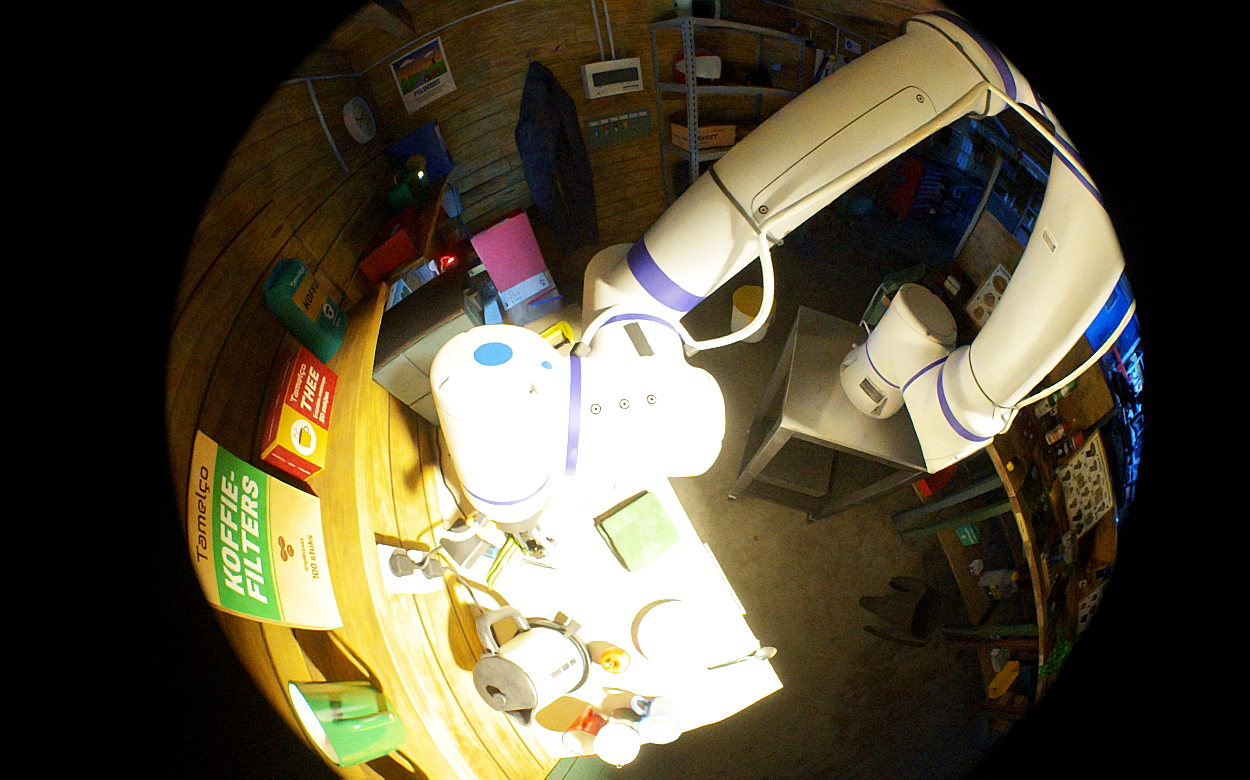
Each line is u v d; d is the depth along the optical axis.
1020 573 0.620
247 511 0.073
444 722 0.226
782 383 1.747
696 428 0.244
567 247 1.865
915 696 0.722
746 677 0.444
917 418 0.442
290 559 0.106
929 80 0.062
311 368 0.208
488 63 0.694
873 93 0.098
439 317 0.501
